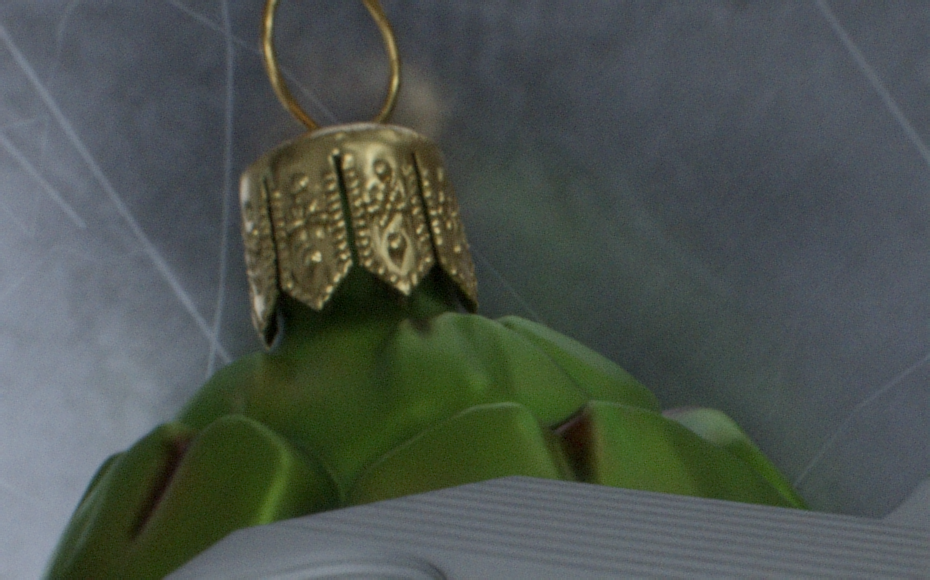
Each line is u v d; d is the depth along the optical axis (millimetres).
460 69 145
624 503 62
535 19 144
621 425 118
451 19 144
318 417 120
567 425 117
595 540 55
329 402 121
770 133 148
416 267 132
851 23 146
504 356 124
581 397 124
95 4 142
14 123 143
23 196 145
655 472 116
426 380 121
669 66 146
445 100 146
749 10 146
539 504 61
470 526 56
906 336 154
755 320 152
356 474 117
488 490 63
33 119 143
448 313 128
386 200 132
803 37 146
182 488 115
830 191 150
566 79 146
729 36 146
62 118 144
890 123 149
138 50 143
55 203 145
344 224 132
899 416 156
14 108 143
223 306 149
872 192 150
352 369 124
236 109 144
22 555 153
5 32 142
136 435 151
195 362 150
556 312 151
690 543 56
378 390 121
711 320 152
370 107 145
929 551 57
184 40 143
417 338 124
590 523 58
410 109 146
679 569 52
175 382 150
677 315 152
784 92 148
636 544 55
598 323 151
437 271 135
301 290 131
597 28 145
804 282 152
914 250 152
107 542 116
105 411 150
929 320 154
